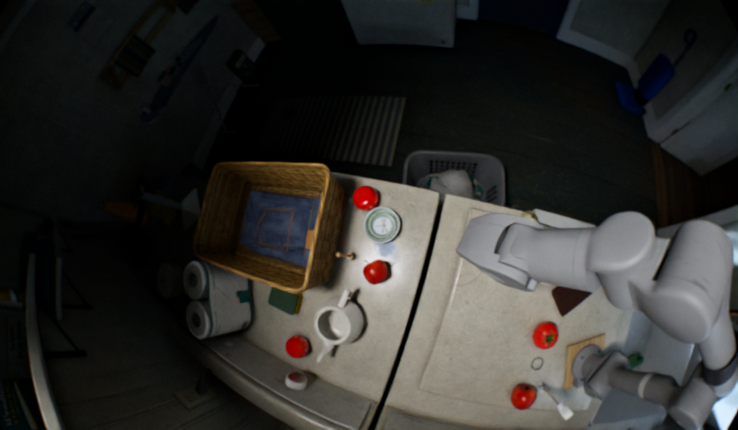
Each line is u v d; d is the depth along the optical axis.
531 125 1.410
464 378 0.475
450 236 0.578
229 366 0.503
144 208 0.966
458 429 0.433
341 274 0.634
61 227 0.777
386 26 1.618
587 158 1.245
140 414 0.261
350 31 1.908
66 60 0.517
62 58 0.474
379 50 1.889
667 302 0.062
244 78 2.224
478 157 1.230
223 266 0.546
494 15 1.565
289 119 1.970
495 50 1.589
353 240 0.644
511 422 0.424
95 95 0.901
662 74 0.610
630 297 0.110
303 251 0.645
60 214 0.833
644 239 0.097
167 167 1.799
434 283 0.567
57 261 0.305
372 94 1.799
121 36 0.876
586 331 0.404
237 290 0.631
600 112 1.242
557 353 0.419
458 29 1.726
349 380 0.570
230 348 0.576
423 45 1.780
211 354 0.519
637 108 1.047
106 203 0.746
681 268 0.057
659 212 0.952
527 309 0.469
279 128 1.981
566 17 1.151
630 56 1.016
